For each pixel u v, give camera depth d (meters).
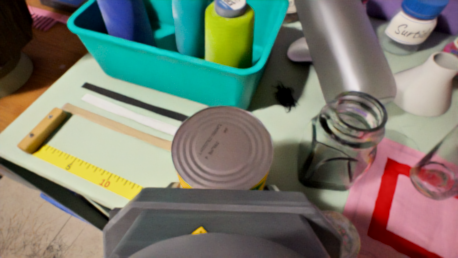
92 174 0.299
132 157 0.311
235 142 0.201
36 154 0.313
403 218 0.272
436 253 0.254
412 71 0.345
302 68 0.392
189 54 0.379
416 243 0.259
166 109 0.349
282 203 0.136
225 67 0.272
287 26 0.448
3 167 0.448
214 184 0.185
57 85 0.374
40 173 0.309
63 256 1.027
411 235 0.263
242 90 0.299
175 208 0.131
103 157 0.311
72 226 1.089
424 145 0.320
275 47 0.418
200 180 0.186
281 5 0.346
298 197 0.144
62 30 0.507
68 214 1.116
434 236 0.262
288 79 0.380
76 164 0.306
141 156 0.312
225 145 0.200
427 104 0.335
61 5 0.529
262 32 0.392
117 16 0.316
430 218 0.272
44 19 0.519
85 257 1.025
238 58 0.296
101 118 0.339
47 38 0.494
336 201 0.282
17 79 0.420
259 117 0.343
